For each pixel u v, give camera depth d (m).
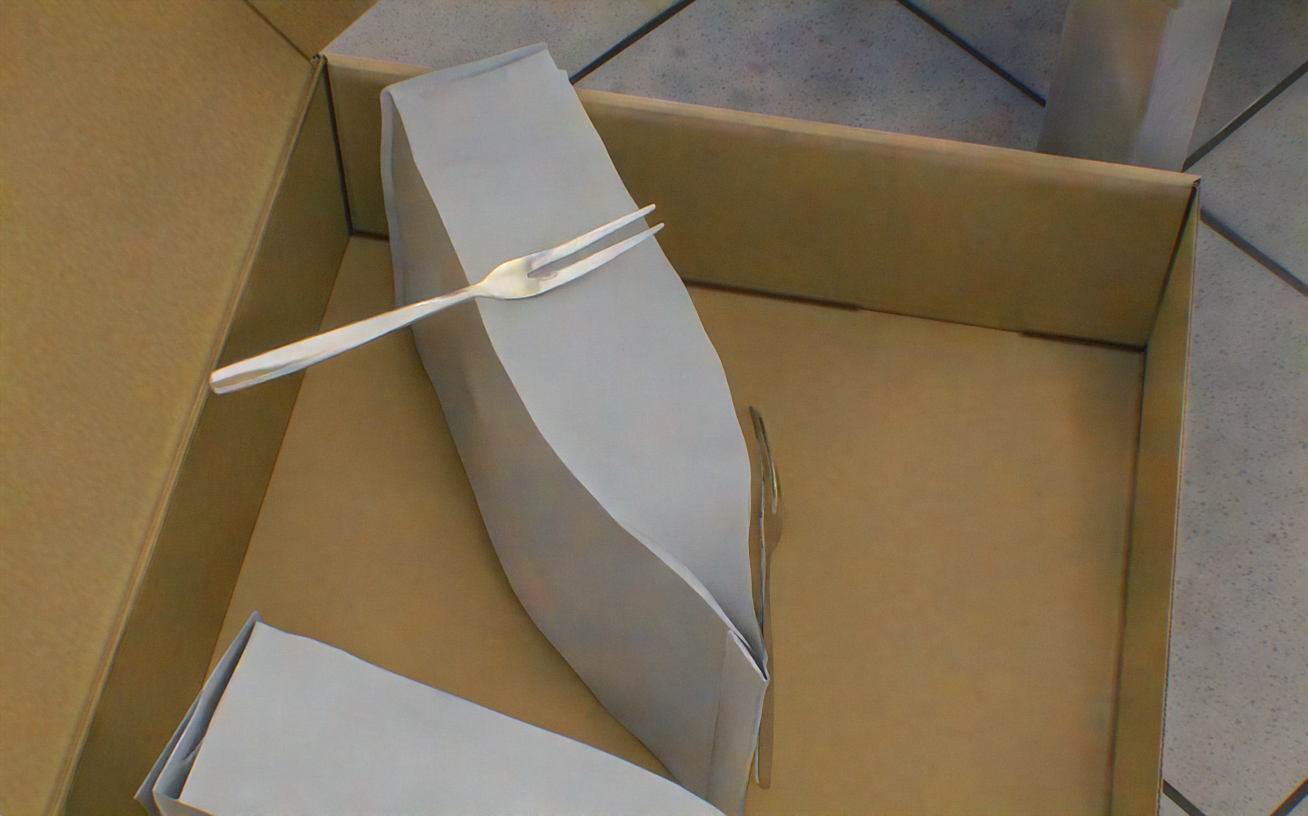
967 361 0.868
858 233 0.846
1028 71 0.953
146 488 0.714
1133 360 0.869
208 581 0.779
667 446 0.700
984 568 0.818
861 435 0.849
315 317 0.868
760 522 0.813
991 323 0.875
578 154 0.764
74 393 0.700
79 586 0.685
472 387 0.763
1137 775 0.713
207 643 0.790
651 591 0.696
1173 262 0.828
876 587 0.813
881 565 0.818
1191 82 0.798
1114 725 0.784
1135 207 0.807
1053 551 0.822
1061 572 0.817
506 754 0.641
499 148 0.764
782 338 0.874
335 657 0.657
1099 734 0.782
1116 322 0.861
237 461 0.792
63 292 0.705
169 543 0.729
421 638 0.801
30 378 0.688
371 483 0.837
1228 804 0.769
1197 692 0.793
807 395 0.859
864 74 0.951
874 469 0.841
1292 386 0.865
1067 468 0.842
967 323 0.877
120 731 0.708
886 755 0.777
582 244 0.735
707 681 0.700
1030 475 0.840
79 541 0.689
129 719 0.715
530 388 0.711
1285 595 0.814
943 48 0.960
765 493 0.819
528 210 0.749
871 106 0.941
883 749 0.778
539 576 0.765
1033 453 0.845
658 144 0.826
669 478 0.697
